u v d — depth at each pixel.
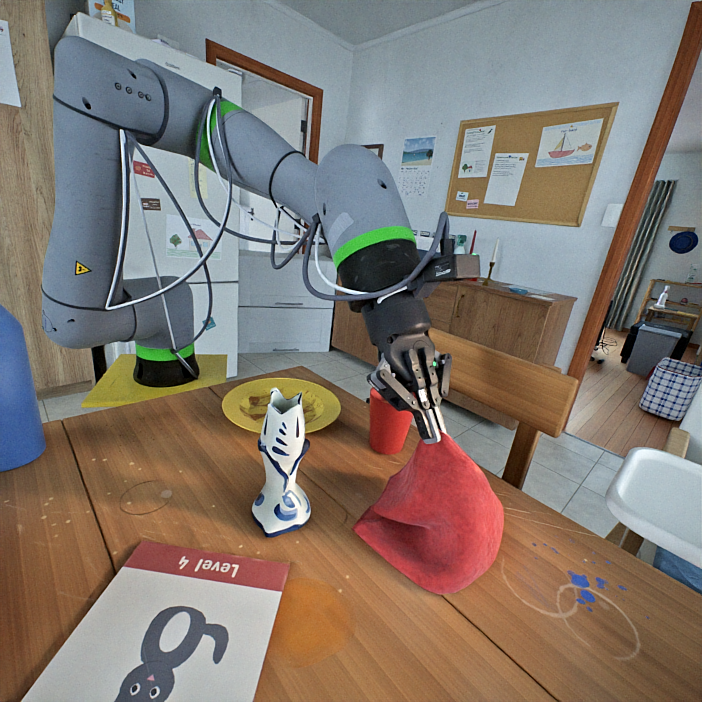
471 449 1.954
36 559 0.334
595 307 2.019
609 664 0.305
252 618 0.303
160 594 0.313
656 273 5.072
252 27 2.412
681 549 0.416
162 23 2.090
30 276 1.706
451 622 0.323
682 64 1.637
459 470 0.392
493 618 0.330
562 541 0.427
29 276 1.703
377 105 2.883
